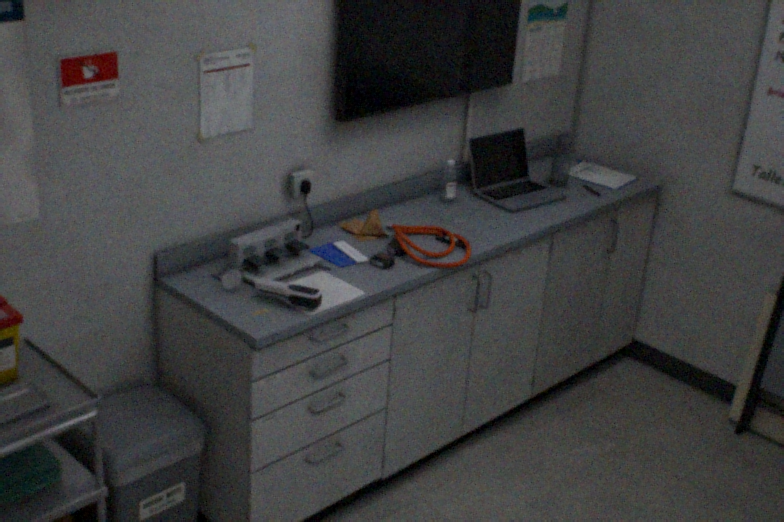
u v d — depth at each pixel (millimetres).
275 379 3365
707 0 4435
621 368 5064
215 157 3580
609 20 4795
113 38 3154
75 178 3220
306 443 3583
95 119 3202
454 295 3913
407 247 3839
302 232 3970
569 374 4750
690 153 4669
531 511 4027
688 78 4586
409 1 3886
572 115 5042
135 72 3247
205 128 3506
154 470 3352
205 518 3730
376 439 3863
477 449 4375
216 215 3668
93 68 3135
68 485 3060
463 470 4237
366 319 3593
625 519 4021
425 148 4349
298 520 3691
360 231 3966
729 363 4791
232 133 3598
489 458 4323
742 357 4736
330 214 4046
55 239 3240
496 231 4102
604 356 4935
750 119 4414
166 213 3510
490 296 4086
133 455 3268
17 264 3175
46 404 2905
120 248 3424
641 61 4730
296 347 3387
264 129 3694
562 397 4790
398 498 4046
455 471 4227
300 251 3766
